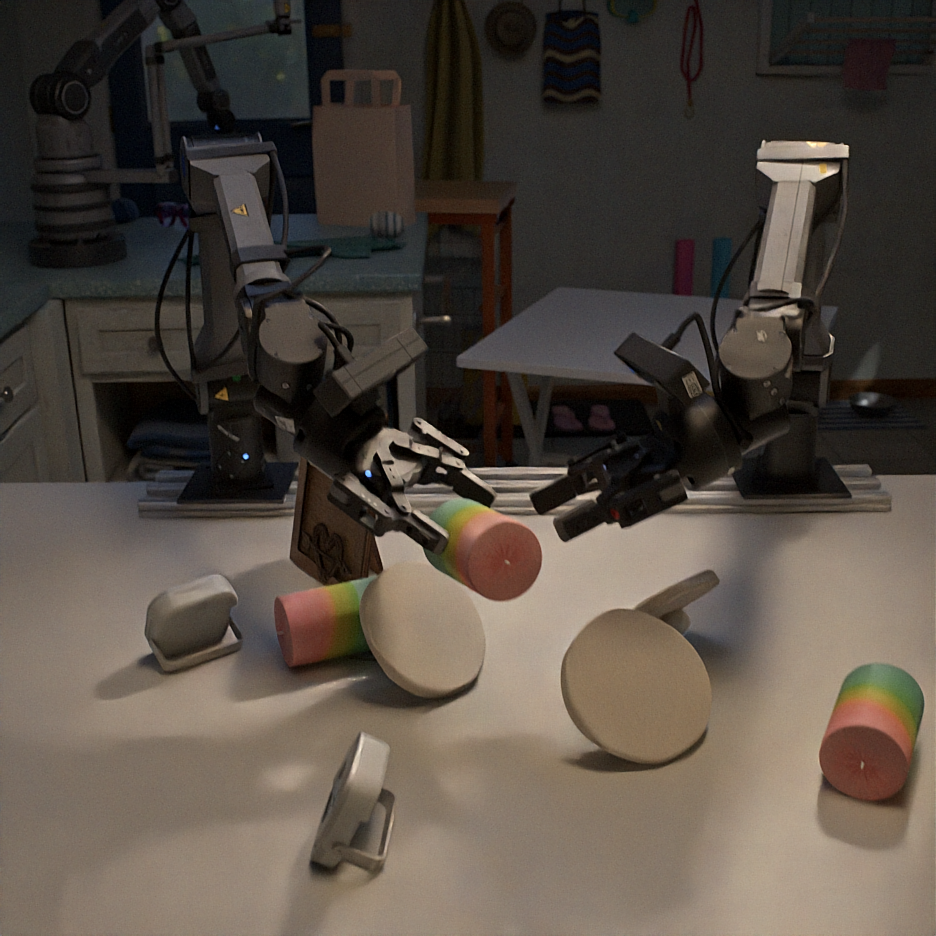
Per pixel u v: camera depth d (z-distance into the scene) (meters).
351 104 3.027
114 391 2.830
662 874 0.876
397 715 1.078
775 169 1.228
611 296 3.104
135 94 4.205
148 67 2.462
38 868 0.891
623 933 0.821
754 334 1.006
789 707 1.078
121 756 1.024
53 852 0.908
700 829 0.923
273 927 0.832
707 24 4.133
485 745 1.033
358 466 1.048
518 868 0.886
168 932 0.828
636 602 1.269
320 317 2.529
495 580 1.001
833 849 0.897
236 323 1.435
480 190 3.469
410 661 1.084
